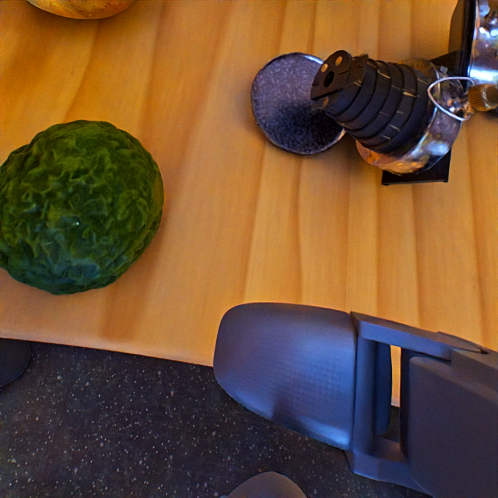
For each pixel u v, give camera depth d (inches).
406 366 4.57
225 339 4.73
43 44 10.20
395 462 4.29
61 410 34.02
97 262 7.03
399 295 9.18
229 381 4.59
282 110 10.12
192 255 8.96
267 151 9.90
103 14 9.68
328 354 4.43
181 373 35.50
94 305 8.49
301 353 4.46
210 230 9.17
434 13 11.77
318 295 8.99
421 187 10.03
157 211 7.78
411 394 4.22
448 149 8.33
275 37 10.97
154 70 10.28
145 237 7.62
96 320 8.42
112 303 8.53
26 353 34.35
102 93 9.94
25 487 32.56
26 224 6.84
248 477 33.98
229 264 8.99
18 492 32.45
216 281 8.85
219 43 10.73
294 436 35.08
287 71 10.45
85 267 7.04
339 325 4.61
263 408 4.45
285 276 9.04
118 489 32.99
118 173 7.24
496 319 9.27
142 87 10.10
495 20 9.02
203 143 9.79
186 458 33.90
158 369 35.42
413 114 8.32
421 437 4.07
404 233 9.63
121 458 33.51
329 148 9.88
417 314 9.11
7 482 32.56
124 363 35.31
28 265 6.89
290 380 4.41
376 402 4.77
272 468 34.31
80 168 7.02
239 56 10.67
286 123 10.04
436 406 4.02
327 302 8.97
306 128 10.11
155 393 34.91
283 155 9.91
